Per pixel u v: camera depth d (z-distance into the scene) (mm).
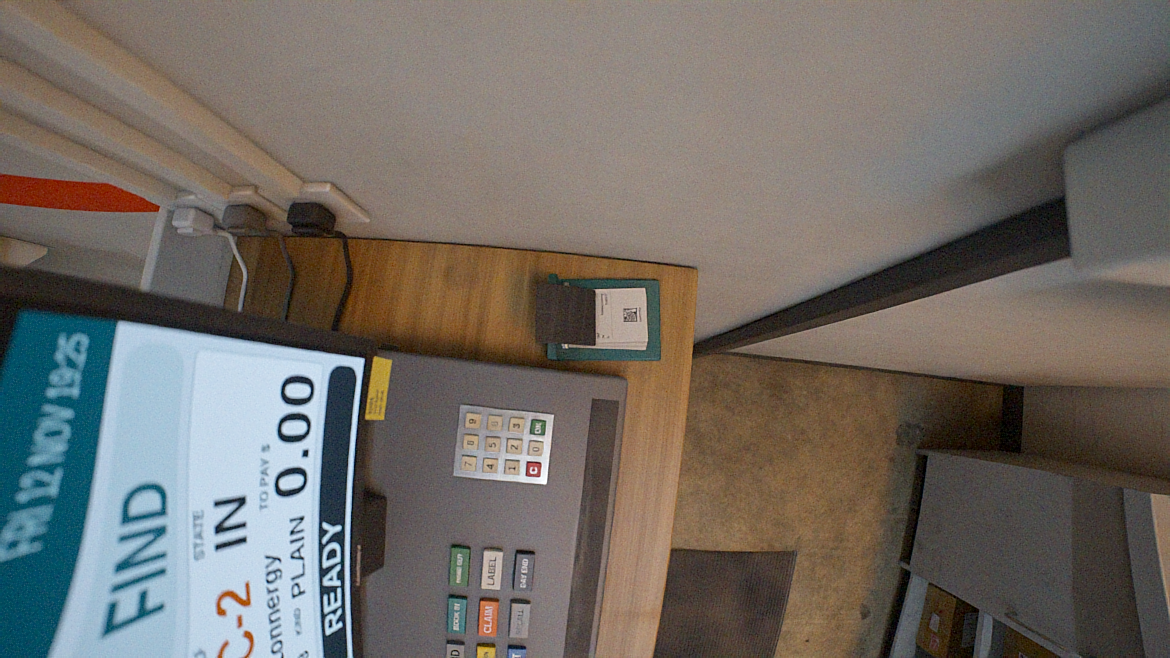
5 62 172
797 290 529
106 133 206
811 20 131
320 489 276
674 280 482
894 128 182
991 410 1380
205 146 225
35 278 113
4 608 114
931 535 1165
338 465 295
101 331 131
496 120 238
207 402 187
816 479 1359
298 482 255
